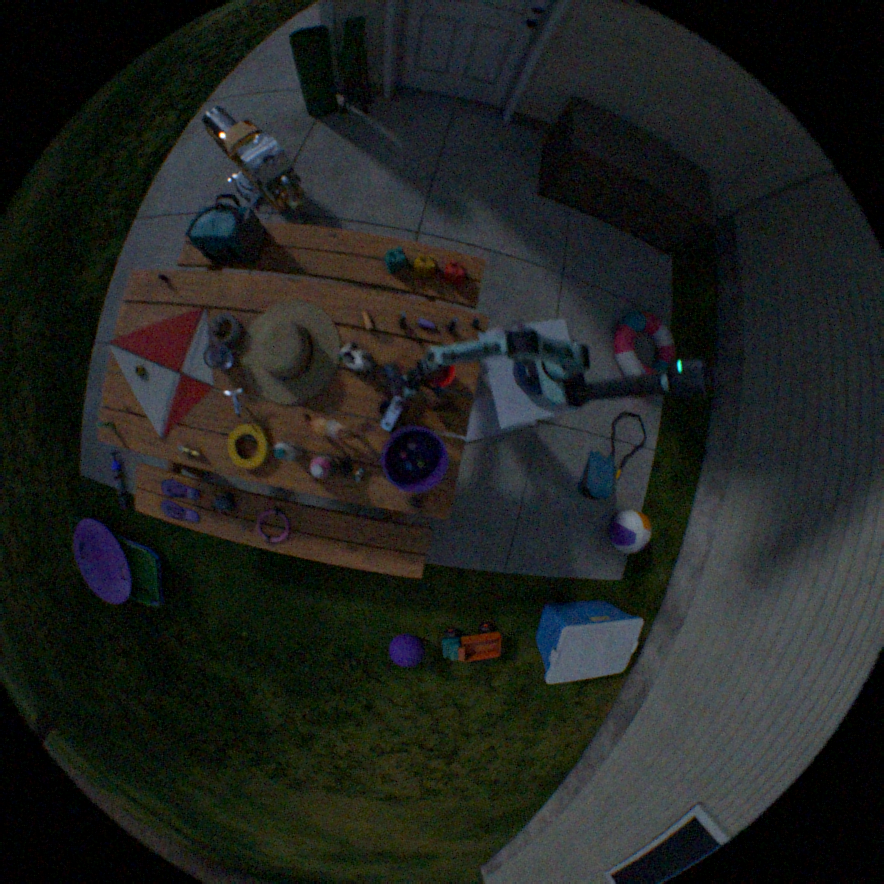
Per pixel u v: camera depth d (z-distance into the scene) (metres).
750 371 1.763
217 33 1.157
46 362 1.515
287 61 1.488
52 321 1.485
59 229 1.348
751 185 1.314
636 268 1.982
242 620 1.885
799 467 1.297
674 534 2.204
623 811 1.483
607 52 0.848
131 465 1.712
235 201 1.070
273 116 1.580
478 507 1.989
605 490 1.955
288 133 1.620
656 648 2.128
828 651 0.703
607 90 1.186
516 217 1.861
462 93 1.655
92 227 1.450
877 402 0.683
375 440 1.157
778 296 1.443
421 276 1.408
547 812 2.310
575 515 2.070
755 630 1.325
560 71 1.158
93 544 1.587
